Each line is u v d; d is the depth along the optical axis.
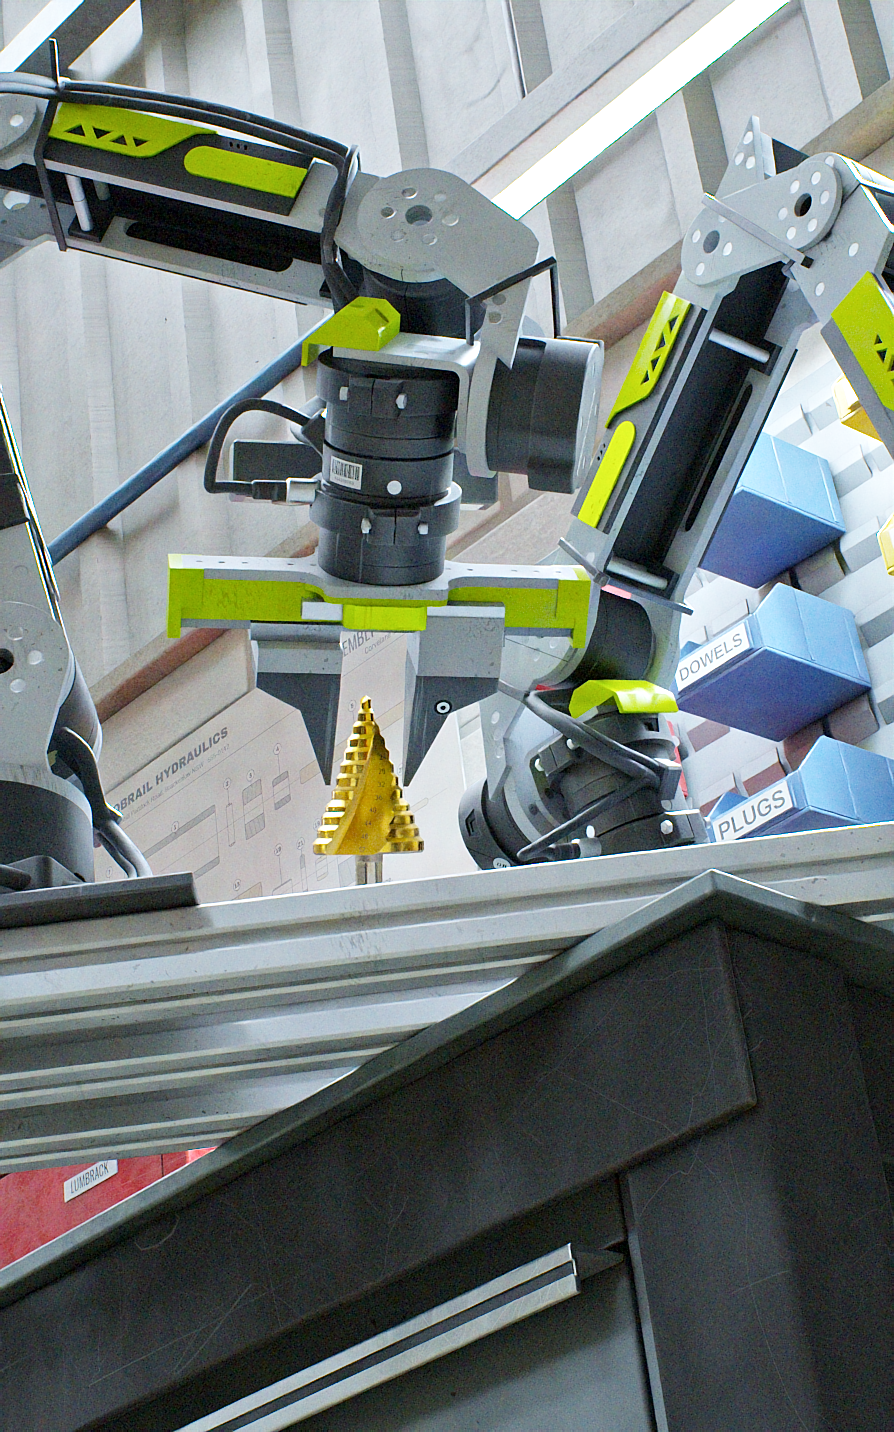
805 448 2.382
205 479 1.172
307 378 2.970
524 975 0.981
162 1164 2.100
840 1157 0.924
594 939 0.960
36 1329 1.163
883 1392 0.881
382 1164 1.028
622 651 1.368
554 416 1.133
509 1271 1.005
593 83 2.316
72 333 3.375
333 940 0.963
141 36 3.509
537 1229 1.000
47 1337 1.156
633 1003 0.954
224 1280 1.078
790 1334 0.869
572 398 1.131
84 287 3.392
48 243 3.538
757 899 0.938
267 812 2.818
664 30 2.271
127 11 3.556
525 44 2.847
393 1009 1.018
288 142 1.195
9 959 0.966
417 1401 1.022
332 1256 1.034
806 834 0.980
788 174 1.306
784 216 1.301
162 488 3.165
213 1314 1.078
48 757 1.095
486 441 1.146
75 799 1.066
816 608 2.232
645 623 1.381
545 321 2.681
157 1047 1.013
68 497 3.318
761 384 1.375
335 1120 1.054
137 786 3.010
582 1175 0.948
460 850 2.573
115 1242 1.138
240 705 2.908
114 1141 1.073
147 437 3.222
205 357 3.162
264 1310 1.055
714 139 2.596
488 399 1.138
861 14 2.489
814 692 2.226
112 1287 1.132
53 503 3.341
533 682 1.369
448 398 1.153
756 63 2.592
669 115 2.629
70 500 3.313
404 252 1.169
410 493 1.163
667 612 1.391
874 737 2.227
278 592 1.190
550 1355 0.977
